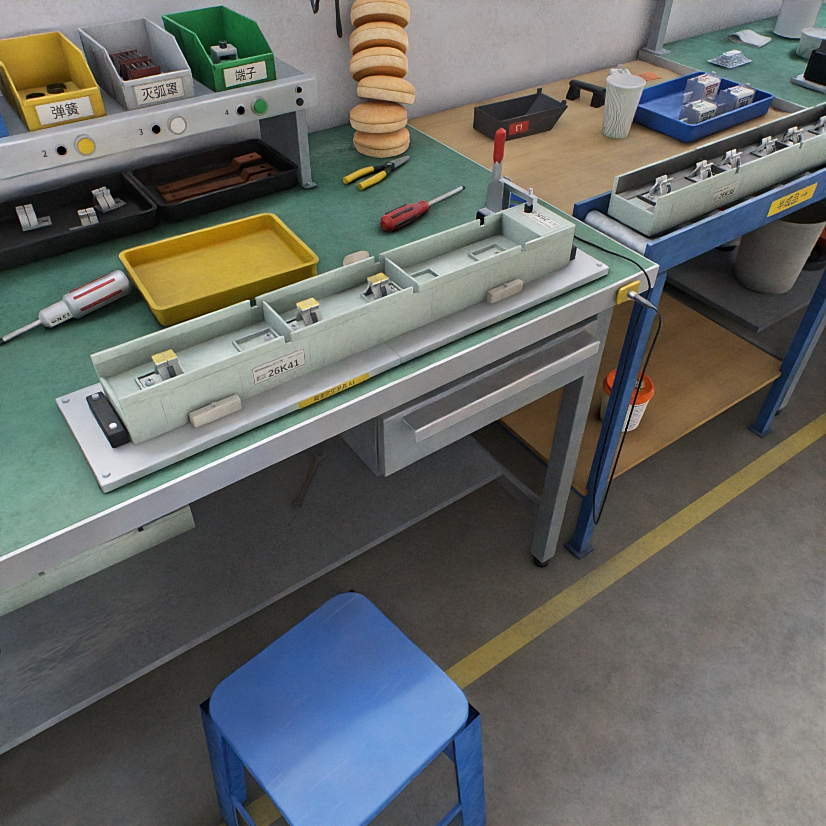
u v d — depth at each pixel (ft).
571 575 5.455
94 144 3.356
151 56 3.896
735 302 6.980
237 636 5.047
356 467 5.336
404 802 4.276
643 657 4.975
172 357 2.696
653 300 4.026
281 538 4.856
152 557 4.729
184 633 4.334
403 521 4.975
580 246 3.843
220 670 4.862
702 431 6.615
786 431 6.630
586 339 3.759
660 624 5.163
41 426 2.793
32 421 2.812
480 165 4.552
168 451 2.642
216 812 4.222
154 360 2.701
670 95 5.635
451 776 4.387
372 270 3.261
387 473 3.495
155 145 4.349
